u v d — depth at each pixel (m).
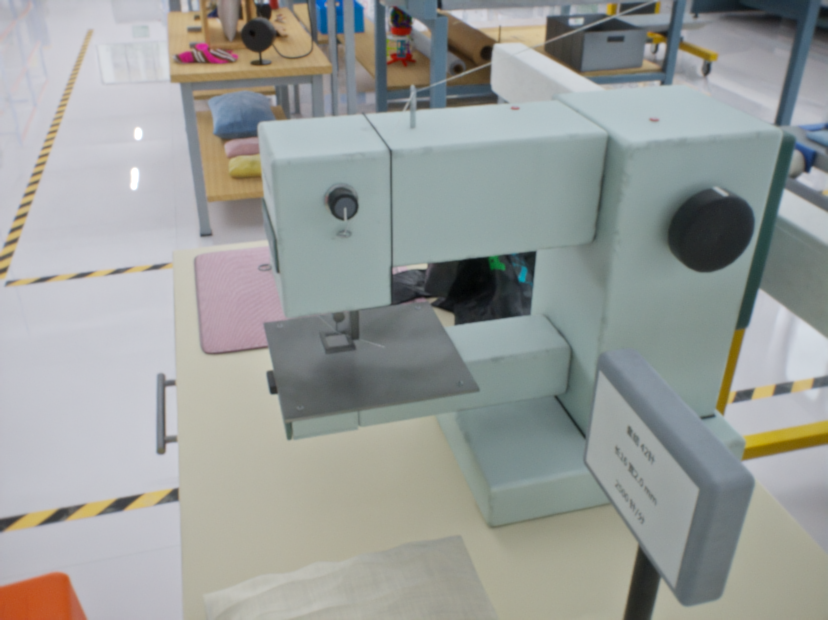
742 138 0.637
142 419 2.082
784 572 0.684
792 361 2.327
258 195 3.033
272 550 0.703
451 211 0.634
